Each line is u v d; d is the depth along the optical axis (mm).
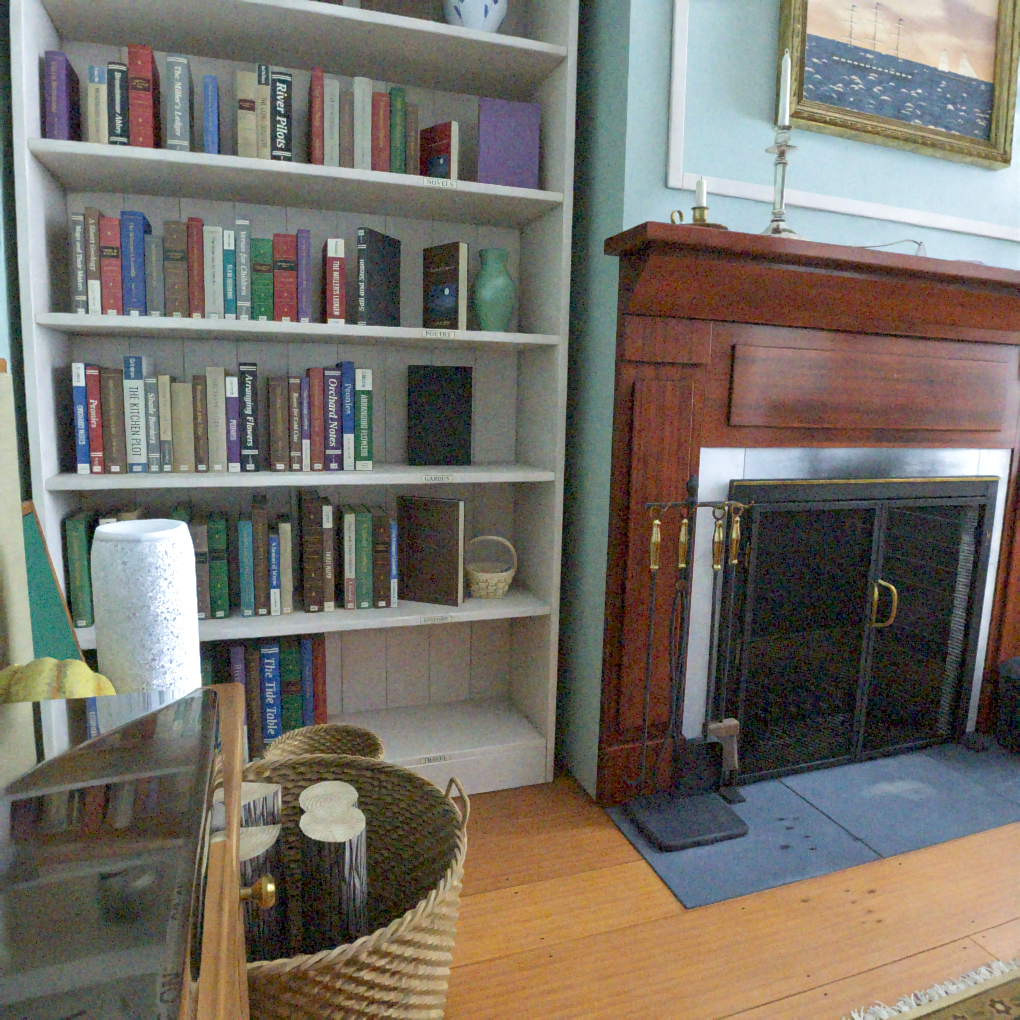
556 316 1697
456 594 1753
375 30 1489
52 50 1449
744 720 1803
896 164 1765
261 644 1647
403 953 847
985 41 1783
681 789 1678
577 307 1792
